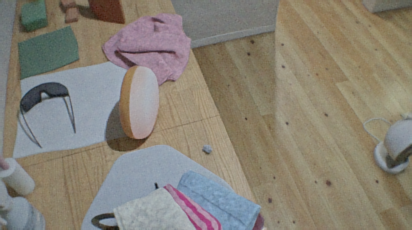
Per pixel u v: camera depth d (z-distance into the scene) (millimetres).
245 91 2100
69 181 825
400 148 1574
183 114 936
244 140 1898
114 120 929
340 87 2108
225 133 898
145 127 825
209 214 649
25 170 844
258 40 2367
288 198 1695
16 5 1277
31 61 1072
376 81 2136
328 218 1627
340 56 2270
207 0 2064
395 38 2383
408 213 1621
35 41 1130
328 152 1841
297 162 1811
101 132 907
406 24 2482
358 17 2523
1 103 952
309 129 1930
